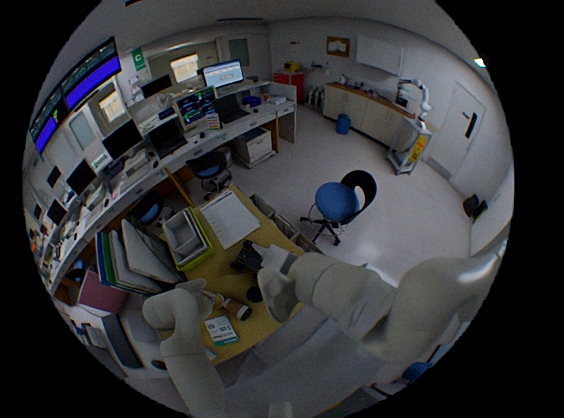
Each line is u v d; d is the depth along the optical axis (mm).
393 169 2095
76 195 840
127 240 352
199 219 769
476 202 842
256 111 1852
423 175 1932
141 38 1121
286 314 149
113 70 769
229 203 823
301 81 3452
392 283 433
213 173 1535
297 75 3241
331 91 2707
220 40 2553
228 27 2441
